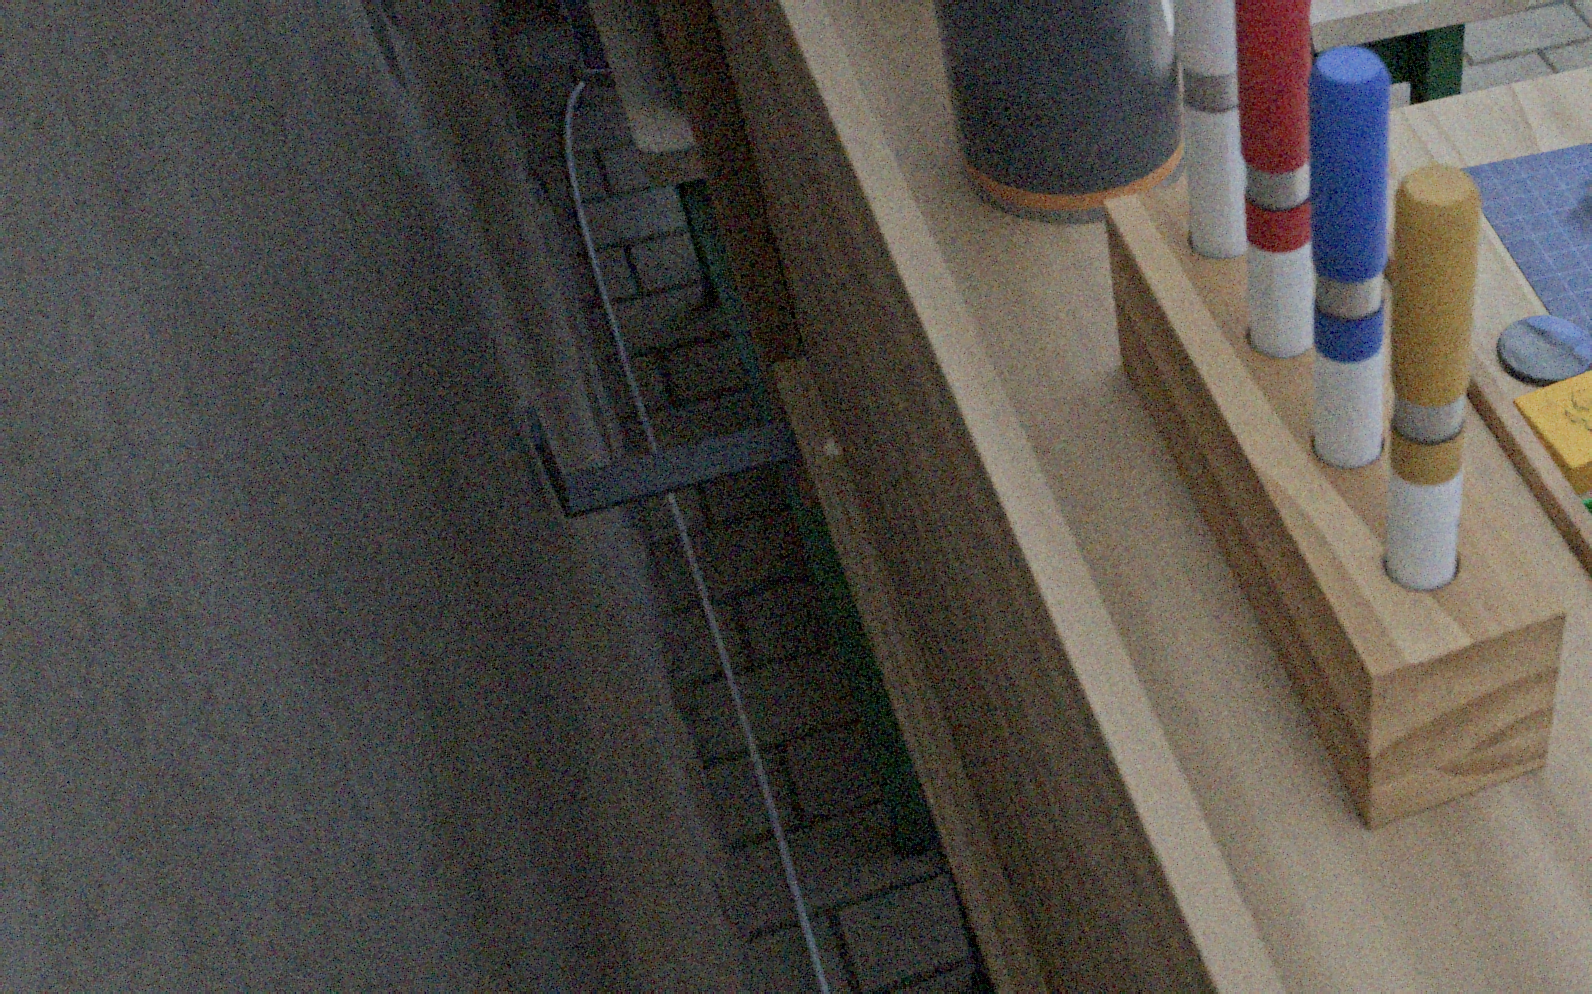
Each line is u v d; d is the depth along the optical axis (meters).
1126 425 0.516
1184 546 0.488
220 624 0.365
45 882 0.244
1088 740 0.435
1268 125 0.410
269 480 0.455
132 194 0.412
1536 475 0.507
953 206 0.573
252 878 0.335
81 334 0.338
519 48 2.523
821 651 1.894
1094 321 0.543
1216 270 0.477
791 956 1.669
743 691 1.855
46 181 0.349
